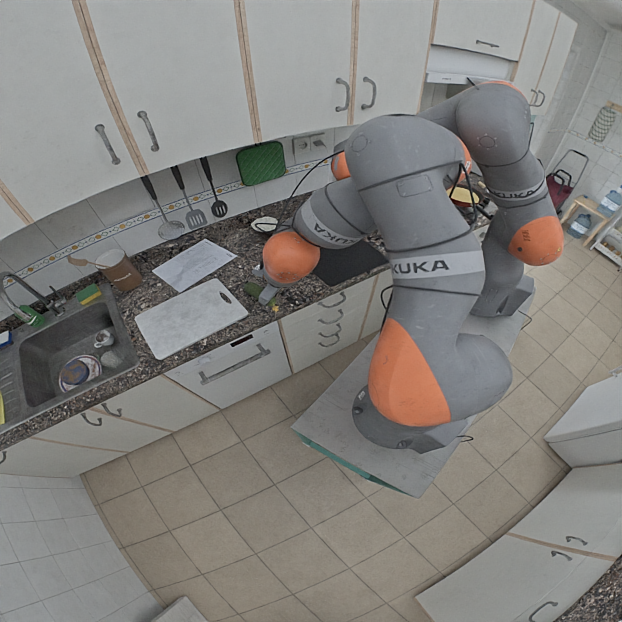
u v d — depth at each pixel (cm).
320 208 49.5
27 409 77.1
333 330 145.8
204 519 126.7
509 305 92.5
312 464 146.6
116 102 43.1
